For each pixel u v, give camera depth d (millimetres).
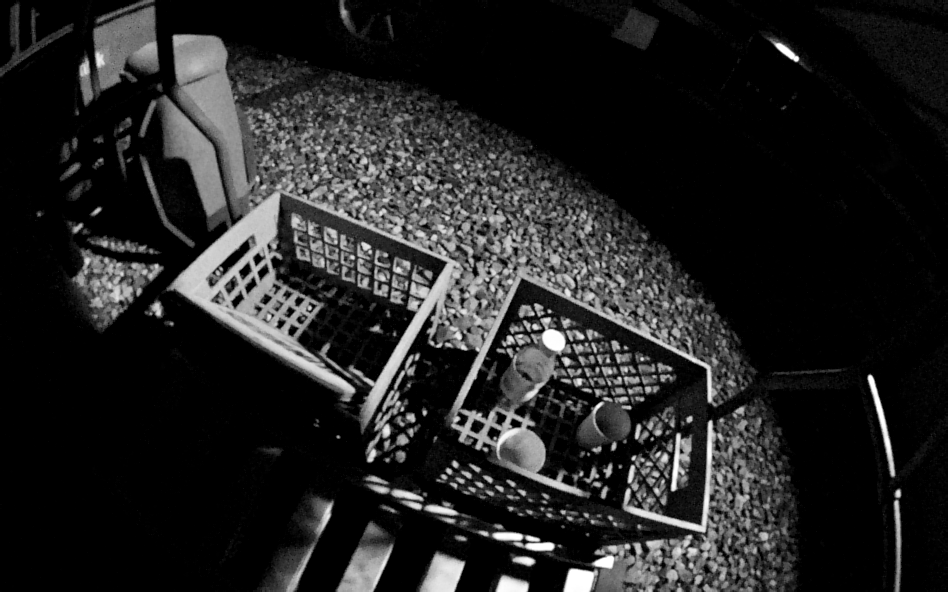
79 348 388
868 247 3866
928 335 741
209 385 424
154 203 444
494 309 799
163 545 256
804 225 2307
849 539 580
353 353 616
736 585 486
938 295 172
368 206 892
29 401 268
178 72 347
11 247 182
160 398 394
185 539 312
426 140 1206
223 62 421
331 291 683
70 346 359
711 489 629
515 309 578
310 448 427
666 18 1313
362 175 981
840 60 152
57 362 324
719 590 476
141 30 397
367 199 922
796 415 844
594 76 2957
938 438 100
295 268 710
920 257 3853
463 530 436
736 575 505
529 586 447
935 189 158
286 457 446
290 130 1045
